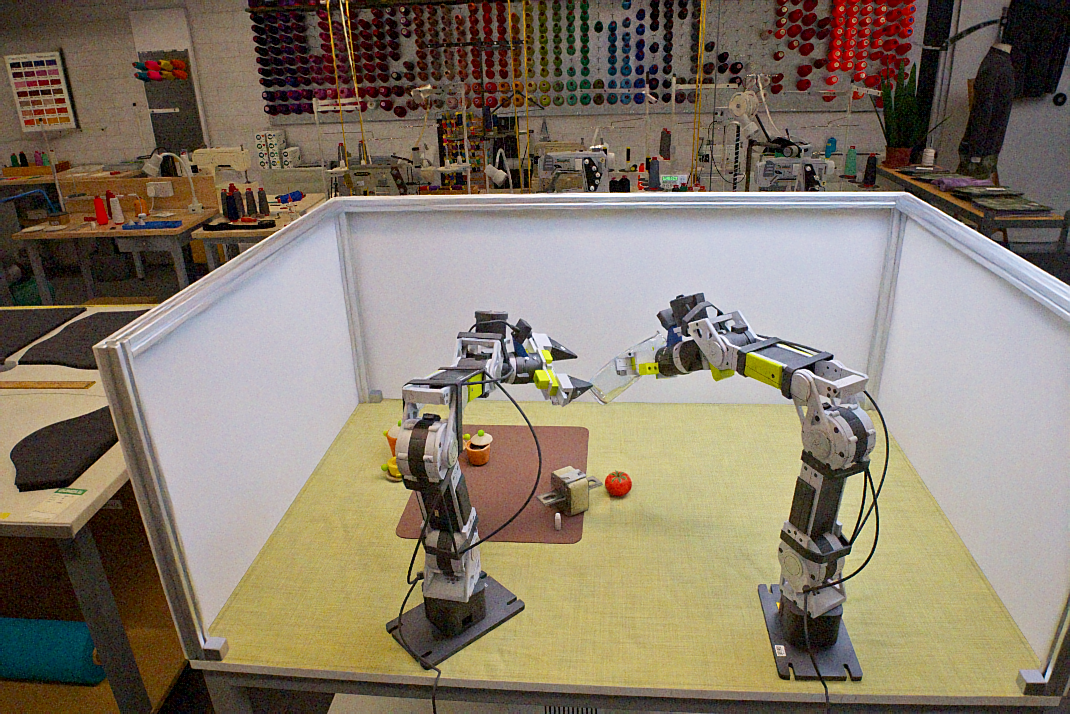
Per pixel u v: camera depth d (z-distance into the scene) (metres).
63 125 5.902
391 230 1.879
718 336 1.217
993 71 4.455
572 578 1.371
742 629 1.238
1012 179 5.713
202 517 1.255
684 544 1.451
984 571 1.332
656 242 1.830
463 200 1.802
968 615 1.241
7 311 2.613
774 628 1.223
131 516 2.424
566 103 5.683
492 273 1.900
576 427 1.887
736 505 1.563
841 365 1.086
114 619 1.655
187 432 1.209
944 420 1.515
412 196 1.832
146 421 1.051
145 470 1.058
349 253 1.882
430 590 1.225
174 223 4.145
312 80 5.553
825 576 1.144
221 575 1.316
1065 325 1.096
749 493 1.601
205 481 1.265
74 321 2.492
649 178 3.971
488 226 1.853
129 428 1.040
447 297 1.937
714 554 1.419
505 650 1.213
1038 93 5.337
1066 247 5.923
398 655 1.209
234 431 1.365
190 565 1.216
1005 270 1.231
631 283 1.877
